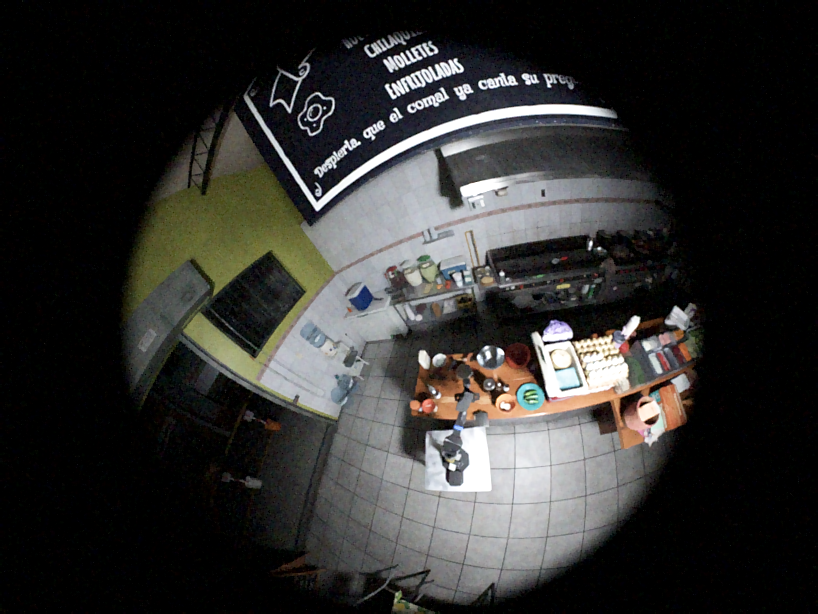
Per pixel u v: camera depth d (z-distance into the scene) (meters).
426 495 1.154
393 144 0.365
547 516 0.503
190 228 0.568
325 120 0.263
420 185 1.564
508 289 1.768
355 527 0.969
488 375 1.040
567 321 1.736
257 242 1.477
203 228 0.726
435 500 1.083
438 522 0.878
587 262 1.212
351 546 0.746
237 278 1.296
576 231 1.371
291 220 1.974
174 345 0.538
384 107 0.244
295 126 0.254
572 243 1.457
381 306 2.569
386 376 2.621
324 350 2.207
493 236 1.893
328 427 2.304
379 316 2.698
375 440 1.877
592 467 0.576
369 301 2.816
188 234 0.566
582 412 0.864
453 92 0.177
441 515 0.933
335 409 2.400
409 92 0.193
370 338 3.334
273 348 1.674
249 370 1.312
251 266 1.475
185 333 0.646
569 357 0.649
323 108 0.217
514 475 0.973
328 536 0.855
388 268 2.680
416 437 1.721
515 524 0.593
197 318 0.790
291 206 1.847
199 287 0.676
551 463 0.863
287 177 0.446
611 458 0.493
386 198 1.753
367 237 2.263
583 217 1.180
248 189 1.149
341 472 1.634
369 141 0.355
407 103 0.230
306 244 2.300
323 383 2.321
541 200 1.293
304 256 2.267
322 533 0.888
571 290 1.669
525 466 0.983
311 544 0.715
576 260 1.292
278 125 0.225
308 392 2.029
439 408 1.035
